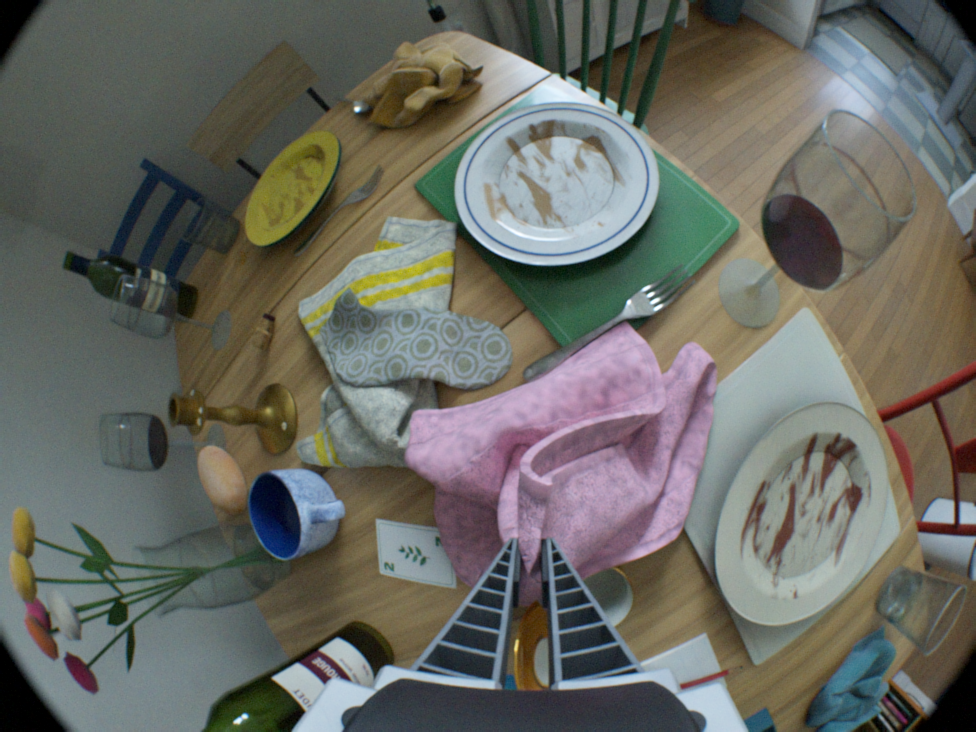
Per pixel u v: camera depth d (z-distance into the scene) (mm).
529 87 378
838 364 220
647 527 223
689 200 289
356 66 927
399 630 300
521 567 134
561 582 101
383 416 292
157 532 535
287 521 344
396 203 395
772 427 218
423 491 322
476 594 94
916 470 555
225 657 455
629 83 544
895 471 176
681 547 246
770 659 181
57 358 434
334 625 323
